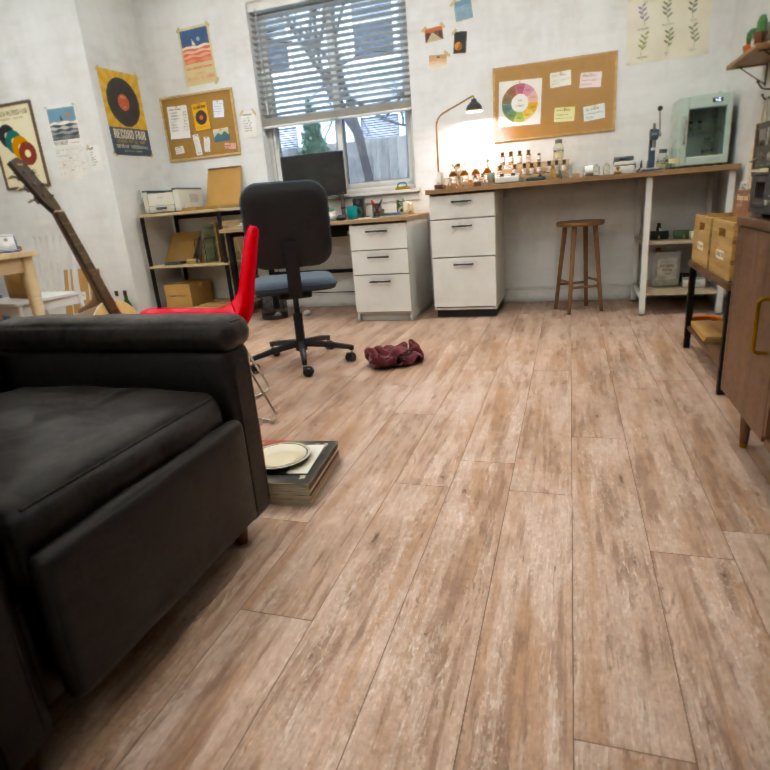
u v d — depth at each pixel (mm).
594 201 4153
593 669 1035
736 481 1628
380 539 1487
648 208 3532
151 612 1041
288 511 1662
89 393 1340
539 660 1064
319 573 1369
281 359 3366
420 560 1388
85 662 900
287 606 1264
